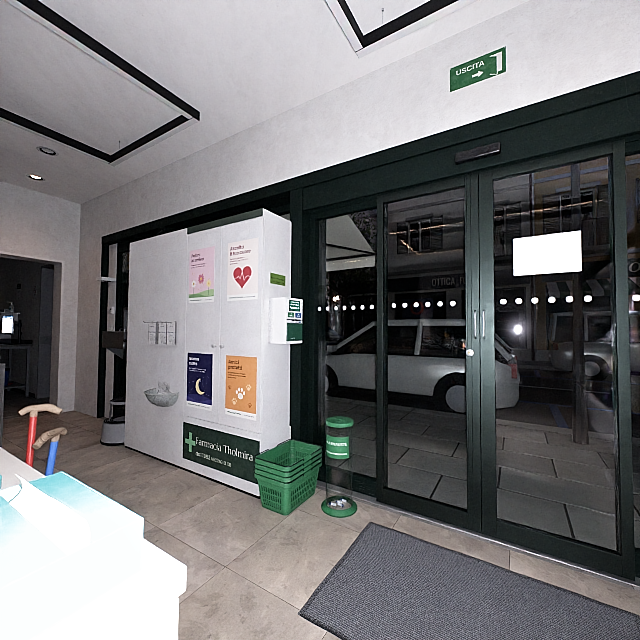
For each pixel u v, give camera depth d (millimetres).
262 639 1203
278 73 2243
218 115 2688
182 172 3354
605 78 1557
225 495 2244
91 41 1837
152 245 2987
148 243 3024
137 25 1895
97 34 1955
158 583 348
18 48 2057
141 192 3769
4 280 6385
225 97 2479
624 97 1521
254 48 2045
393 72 2140
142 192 3758
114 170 3636
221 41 1997
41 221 4250
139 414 3014
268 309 2298
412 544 1736
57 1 1759
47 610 293
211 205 3072
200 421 2545
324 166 2410
